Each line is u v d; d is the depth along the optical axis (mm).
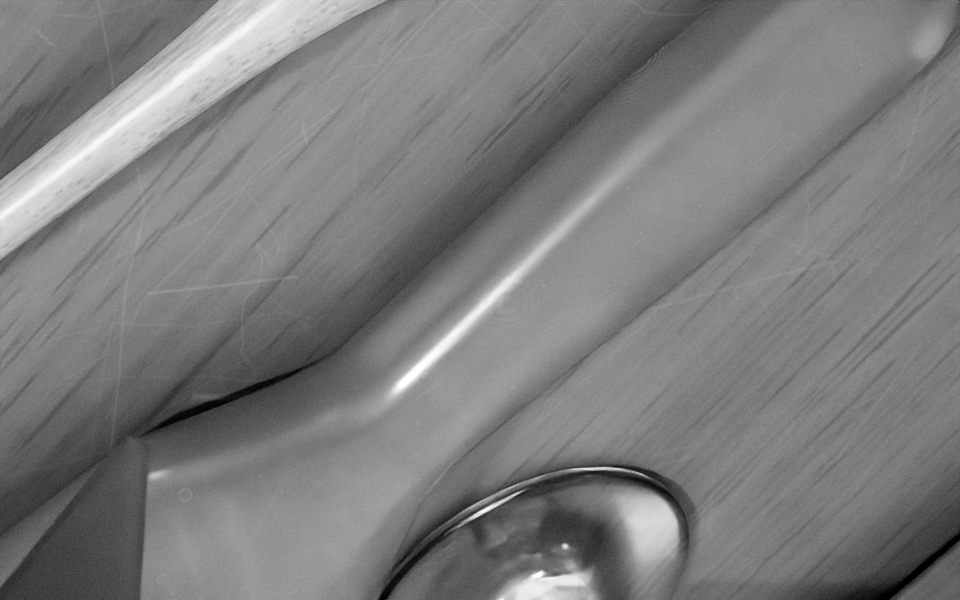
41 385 265
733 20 263
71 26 233
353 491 275
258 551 274
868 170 308
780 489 350
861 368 338
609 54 271
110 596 101
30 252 251
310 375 276
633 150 263
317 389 274
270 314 274
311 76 252
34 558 100
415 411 271
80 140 233
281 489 269
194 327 270
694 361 319
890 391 346
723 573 359
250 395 275
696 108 261
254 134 254
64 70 237
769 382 330
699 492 341
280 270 270
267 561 276
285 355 280
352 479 273
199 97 231
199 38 229
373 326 276
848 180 307
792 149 270
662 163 263
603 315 274
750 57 260
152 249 259
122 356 268
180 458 266
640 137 263
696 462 335
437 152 269
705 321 314
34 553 100
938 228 324
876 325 333
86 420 272
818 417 342
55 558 101
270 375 281
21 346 260
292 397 274
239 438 269
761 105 262
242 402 274
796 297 319
